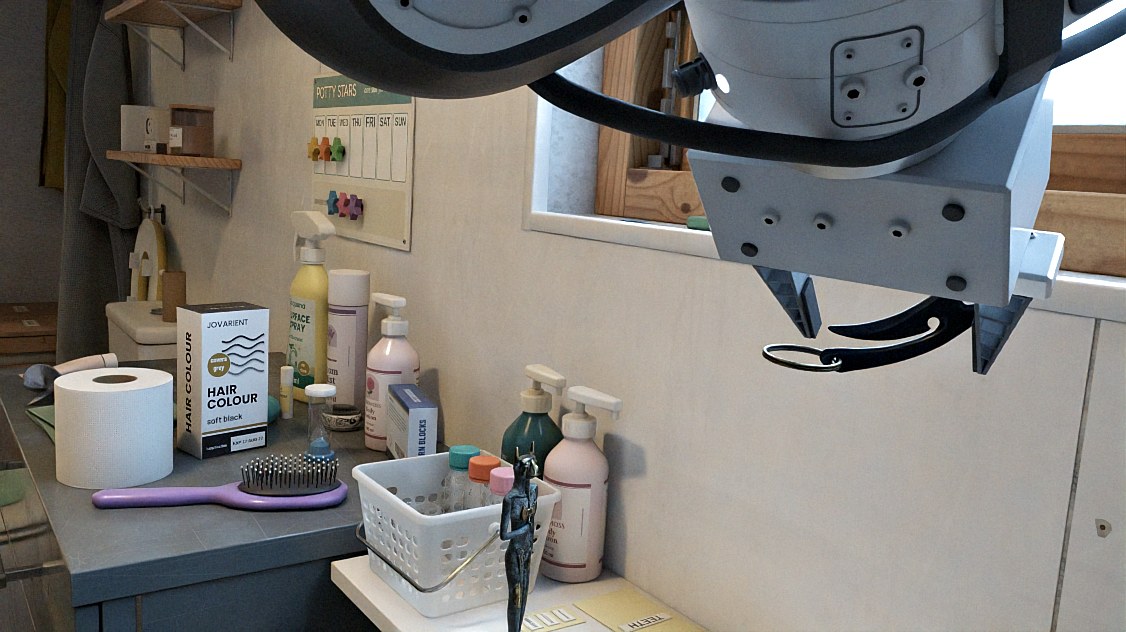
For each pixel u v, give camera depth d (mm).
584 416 863
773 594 731
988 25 235
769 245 326
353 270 1269
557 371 961
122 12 1935
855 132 248
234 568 832
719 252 343
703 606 797
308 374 1303
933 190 269
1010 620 574
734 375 757
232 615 841
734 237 332
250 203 1771
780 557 724
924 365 616
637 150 990
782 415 717
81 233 2492
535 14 190
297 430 1182
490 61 195
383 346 1107
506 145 1025
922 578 623
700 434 792
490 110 1049
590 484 850
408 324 1239
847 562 672
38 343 2651
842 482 673
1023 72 248
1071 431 540
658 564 842
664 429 829
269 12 200
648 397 845
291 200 1587
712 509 783
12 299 3089
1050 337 547
